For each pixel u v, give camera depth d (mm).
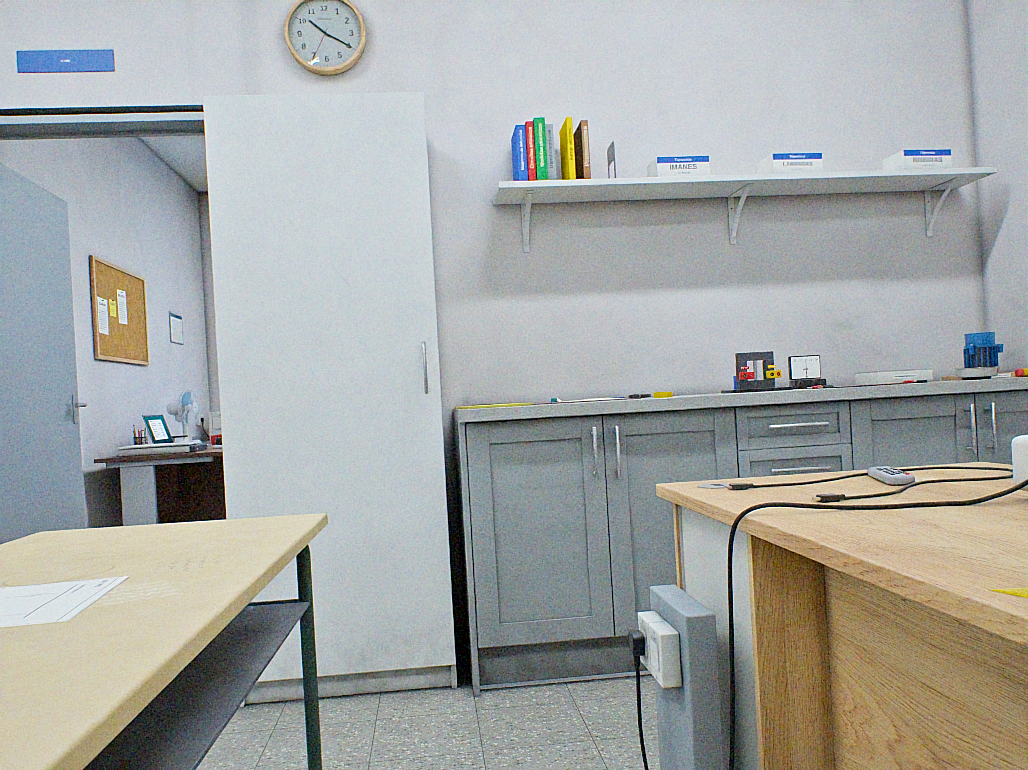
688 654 1327
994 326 3412
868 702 1173
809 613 1285
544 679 2756
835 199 3408
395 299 2730
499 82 3274
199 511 5647
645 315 3326
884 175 3154
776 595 1279
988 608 686
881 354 3424
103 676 622
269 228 2691
